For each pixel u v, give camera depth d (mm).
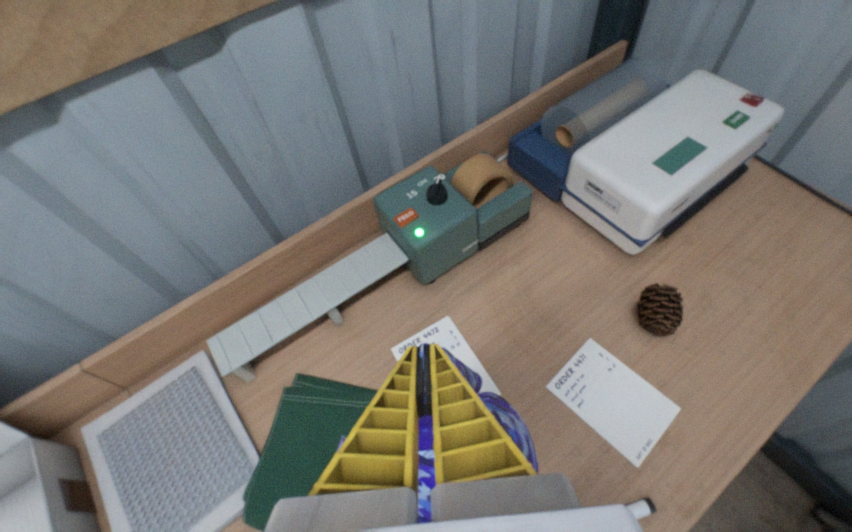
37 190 483
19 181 465
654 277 685
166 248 644
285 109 600
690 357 611
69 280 567
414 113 758
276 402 621
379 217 681
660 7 856
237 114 579
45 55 400
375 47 629
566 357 624
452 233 632
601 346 630
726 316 640
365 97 690
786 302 645
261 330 618
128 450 588
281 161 666
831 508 1217
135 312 665
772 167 787
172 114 513
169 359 663
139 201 573
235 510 537
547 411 585
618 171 636
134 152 514
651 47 917
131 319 669
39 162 475
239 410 618
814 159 786
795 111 782
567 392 596
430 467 216
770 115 679
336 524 74
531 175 791
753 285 665
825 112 732
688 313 647
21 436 536
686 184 616
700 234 724
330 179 736
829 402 1057
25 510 563
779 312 637
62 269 552
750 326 629
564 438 565
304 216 777
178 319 622
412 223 624
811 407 1111
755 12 733
